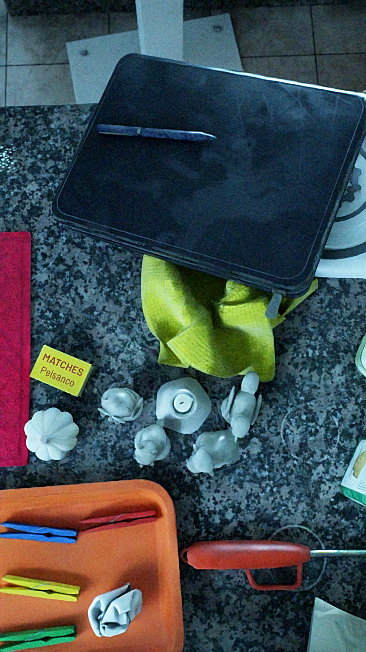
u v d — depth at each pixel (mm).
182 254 531
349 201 575
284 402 581
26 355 586
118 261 610
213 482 566
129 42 1658
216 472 568
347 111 529
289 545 538
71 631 526
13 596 543
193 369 588
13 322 593
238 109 558
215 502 563
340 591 547
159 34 1269
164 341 582
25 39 1674
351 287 605
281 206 518
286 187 522
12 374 583
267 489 565
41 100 1637
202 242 528
